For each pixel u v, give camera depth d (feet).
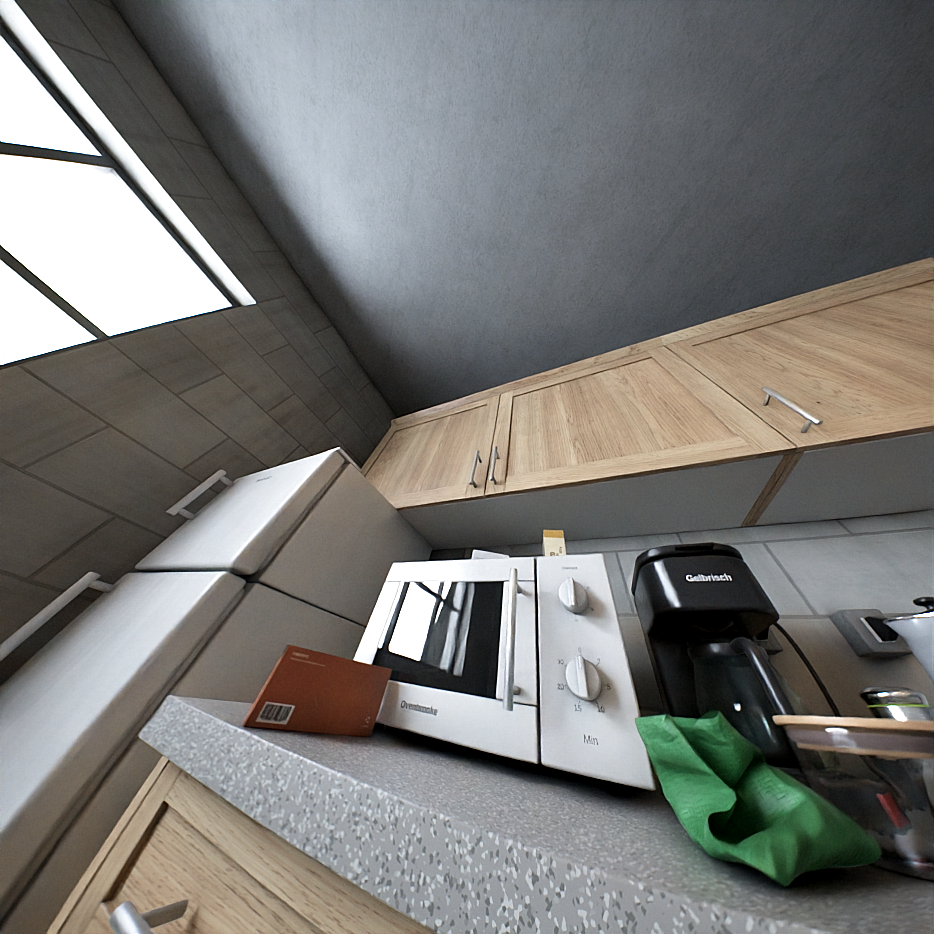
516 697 0.952
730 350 2.709
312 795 0.566
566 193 3.292
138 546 2.289
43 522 1.847
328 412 4.584
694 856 0.442
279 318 3.987
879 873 0.407
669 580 1.313
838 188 2.853
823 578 1.840
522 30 2.453
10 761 0.915
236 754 0.695
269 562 1.651
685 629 1.396
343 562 2.131
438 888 0.407
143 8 2.540
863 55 2.185
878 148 2.575
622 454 2.219
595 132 2.883
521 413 3.455
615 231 3.489
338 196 3.611
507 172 3.228
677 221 3.319
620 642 0.955
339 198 3.626
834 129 2.553
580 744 0.799
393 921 0.463
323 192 3.597
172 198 2.905
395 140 3.146
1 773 0.884
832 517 2.046
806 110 2.505
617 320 4.282
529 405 3.536
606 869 0.372
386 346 5.188
